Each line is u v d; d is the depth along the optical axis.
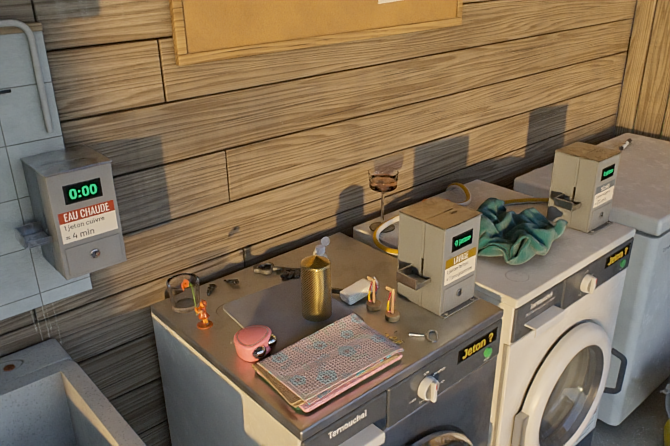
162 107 1.420
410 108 1.972
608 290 1.868
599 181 1.777
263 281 1.593
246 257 1.713
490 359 1.497
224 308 1.469
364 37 1.730
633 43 2.787
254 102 1.580
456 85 2.089
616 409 2.256
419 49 1.916
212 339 1.366
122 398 1.584
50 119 1.244
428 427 1.406
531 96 2.408
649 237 1.985
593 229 1.846
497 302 1.544
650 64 2.758
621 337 2.153
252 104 1.577
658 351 2.338
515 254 1.639
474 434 1.568
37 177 1.187
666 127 2.782
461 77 2.093
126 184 1.417
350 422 1.195
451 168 2.207
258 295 1.521
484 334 1.438
